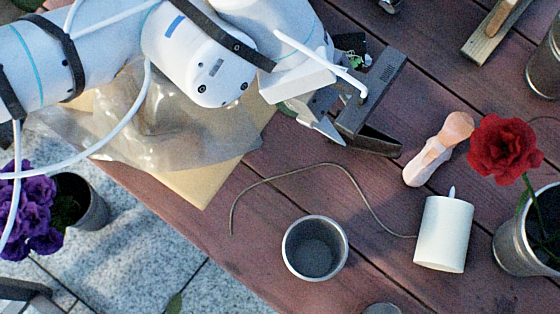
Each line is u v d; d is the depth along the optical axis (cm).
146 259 201.5
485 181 131.1
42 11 138.9
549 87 127.3
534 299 127.0
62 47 93.8
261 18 96.0
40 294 186.5
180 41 96.1
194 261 201.2
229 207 131.1
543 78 126.1
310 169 132.1
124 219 203.8
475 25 136.7
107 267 201.3
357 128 102.1
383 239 129.5
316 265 128.2
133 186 132.1
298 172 132.0
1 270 201.7
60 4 139.1
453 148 132.4
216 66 95.6
